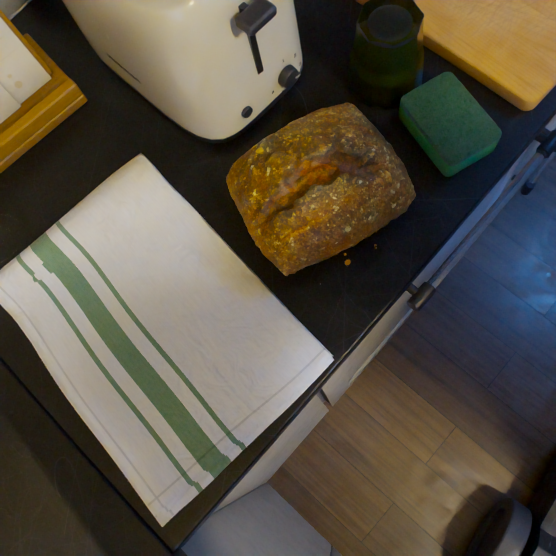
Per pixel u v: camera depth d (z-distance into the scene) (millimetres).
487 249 1464
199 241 563
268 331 525
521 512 1127
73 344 545
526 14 577
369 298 529
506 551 1074
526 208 1483
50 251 568
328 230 485
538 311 1399
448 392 1370
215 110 535
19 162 627
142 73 535
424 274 966
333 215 481
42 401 540
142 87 582
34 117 602
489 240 1470
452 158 526
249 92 545
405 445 1346
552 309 1396
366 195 485
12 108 627
